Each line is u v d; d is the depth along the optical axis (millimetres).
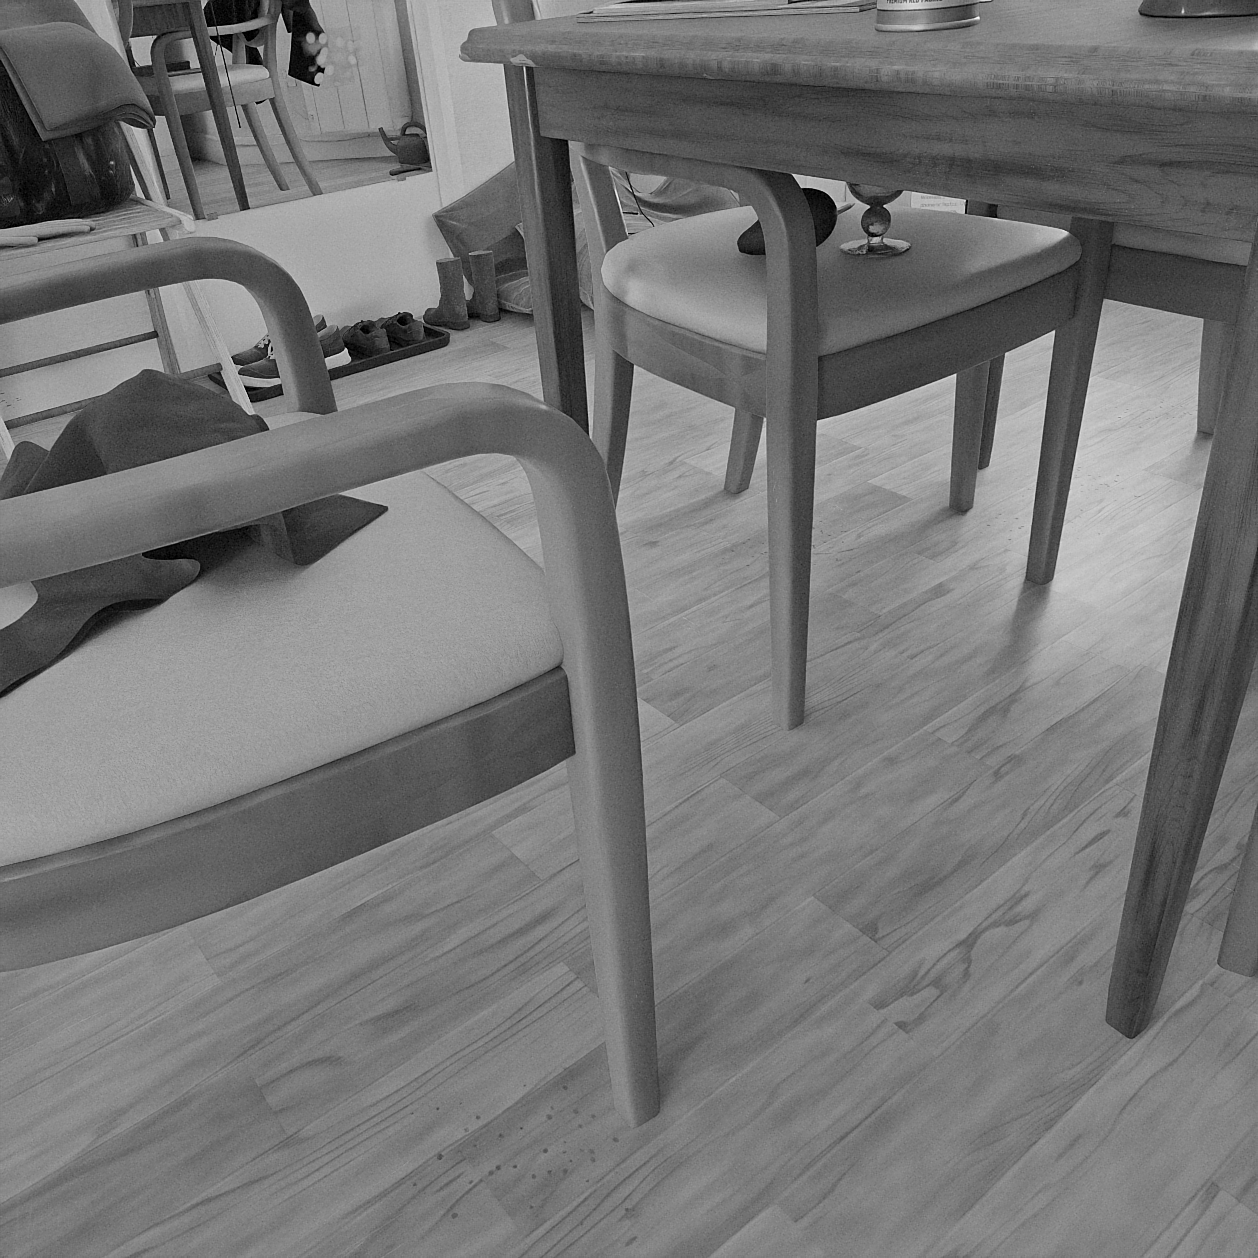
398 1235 855
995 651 1451
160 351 2497
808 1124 907
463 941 1101
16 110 1888
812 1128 904
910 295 1175
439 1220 863
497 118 2884
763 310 1158
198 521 505
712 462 2019
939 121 777
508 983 1052
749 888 1131
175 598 710
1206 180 647
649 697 1423
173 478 507
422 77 2714
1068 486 1507
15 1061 1020
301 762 614
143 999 1070
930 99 776
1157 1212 826
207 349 2647
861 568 1658
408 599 693
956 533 1726
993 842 1160
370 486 845
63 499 498
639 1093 895
